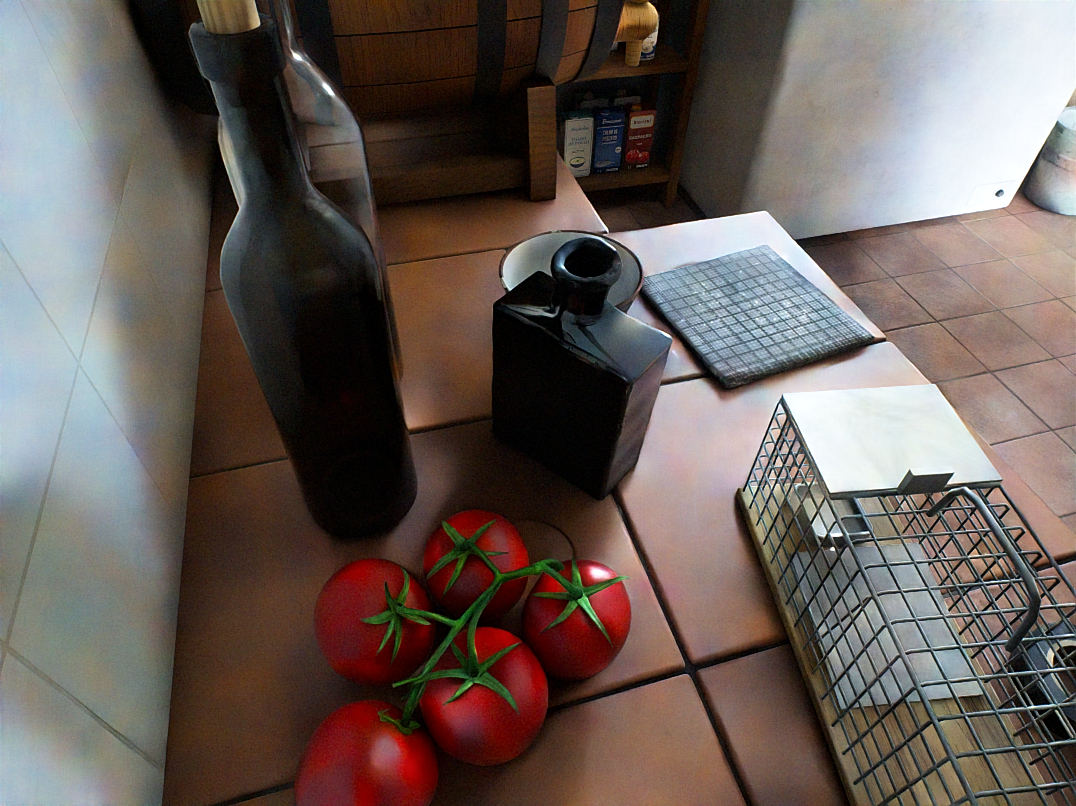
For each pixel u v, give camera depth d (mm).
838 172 1925
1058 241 2160
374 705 324
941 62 1763
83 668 289
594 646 348
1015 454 1550
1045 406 1656
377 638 346
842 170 1924
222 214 712
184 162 637
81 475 320
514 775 351
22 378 285
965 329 1852
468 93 677
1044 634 303
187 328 542
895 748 304
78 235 369
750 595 423
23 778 237
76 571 299
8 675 239
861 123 1829
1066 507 1451
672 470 490
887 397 398
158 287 489
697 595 422
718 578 431
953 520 464
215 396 532
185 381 510
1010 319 1887
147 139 532
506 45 629
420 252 671
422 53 610
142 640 352
